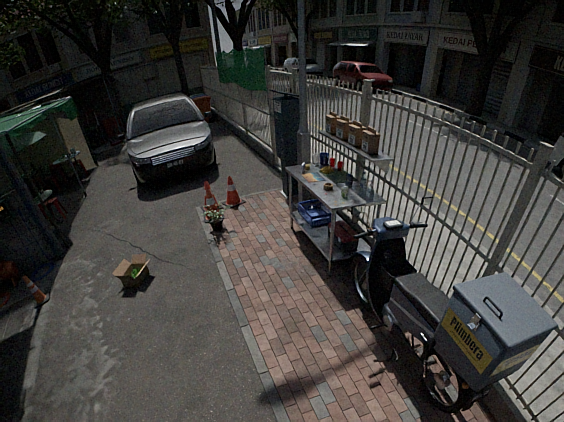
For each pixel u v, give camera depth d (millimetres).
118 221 4507
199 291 3339
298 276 3411
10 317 3384
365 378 2674
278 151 4015
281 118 3425
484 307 1433
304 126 3259
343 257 3213
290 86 3444
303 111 3092
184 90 8208
